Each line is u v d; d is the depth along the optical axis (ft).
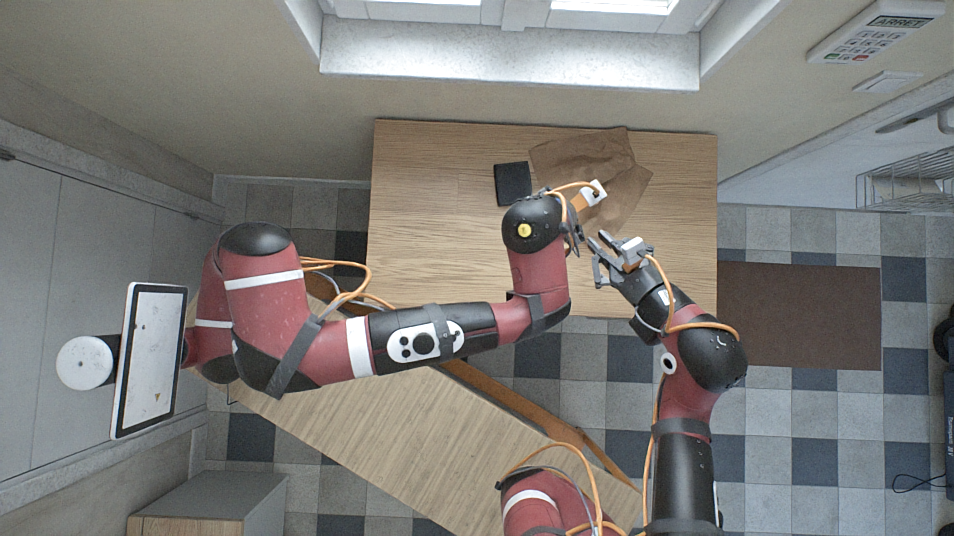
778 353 6.839
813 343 6.853
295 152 5.483
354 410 4.339
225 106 4.225
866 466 6.753
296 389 2.199
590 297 4.136
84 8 2.830
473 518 4.279
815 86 3.375
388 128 4.229
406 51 3.316
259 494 5.920
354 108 4.142
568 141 4.207
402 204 4.181
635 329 2.743
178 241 5.908
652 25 3.194
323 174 6.405
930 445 6.783
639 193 4.173
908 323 6.904
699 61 3.335
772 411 6.798
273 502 6.119
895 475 6.747
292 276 2.183
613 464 5.124
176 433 5.980
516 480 3.125
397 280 4.133
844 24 2.637
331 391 4.350
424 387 4.359
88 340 2.398
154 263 5.472
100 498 4.797
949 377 6.453
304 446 6.710
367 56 3.311
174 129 4.885
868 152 4.641
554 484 3.173
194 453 6.409
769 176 5.580
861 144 4.440
